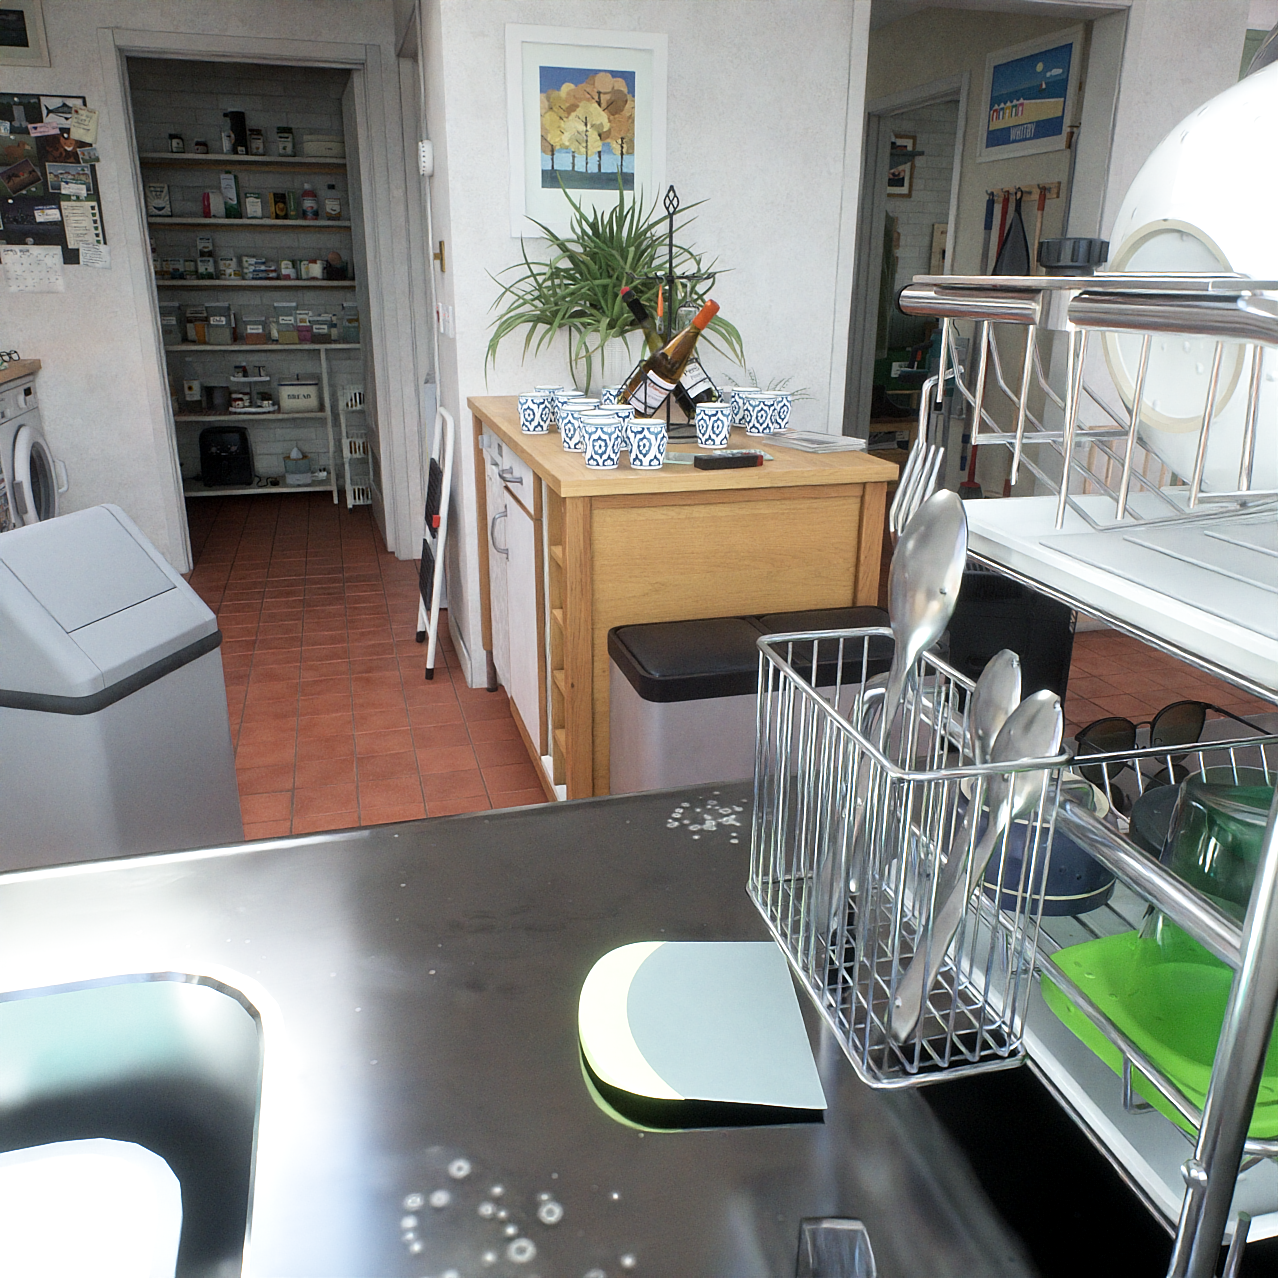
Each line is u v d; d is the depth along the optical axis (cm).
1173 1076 35.7
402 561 478.2
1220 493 30.7
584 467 196.2
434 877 63.9
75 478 434.1
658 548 196.7
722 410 214.8
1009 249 425.5
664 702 172.8
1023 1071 48.7
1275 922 27.3
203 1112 57.0
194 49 398.6
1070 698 329.7
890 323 781.1
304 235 583.7
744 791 74.8
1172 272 34.1
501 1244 39.9
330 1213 41.1
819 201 315.9
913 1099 47.0
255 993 53.6
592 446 192.3
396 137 427.3
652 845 67.6
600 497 189.8
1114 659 363.4
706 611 203.5
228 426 593.4
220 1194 58.2
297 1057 49.2
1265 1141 31.0
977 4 319.0
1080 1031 38.7
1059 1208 41.6
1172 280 28.2
